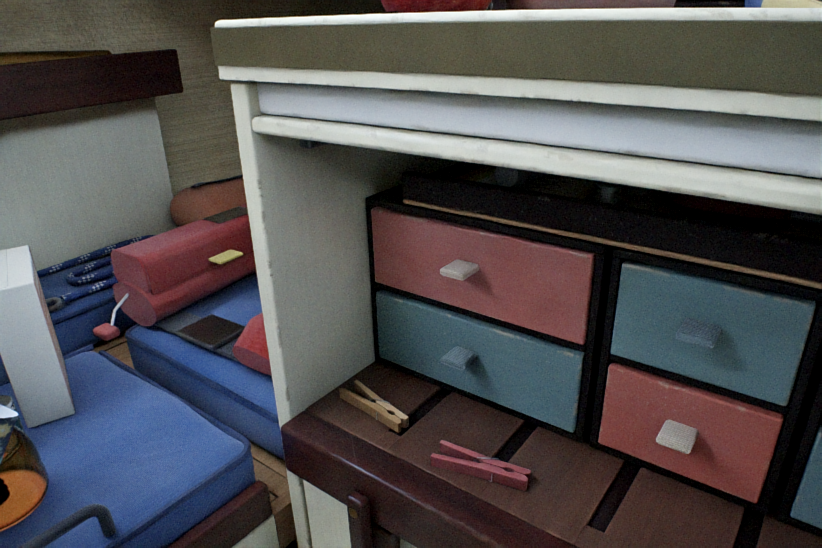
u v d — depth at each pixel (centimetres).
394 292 52.5
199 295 79.3
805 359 33.4
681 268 36.1
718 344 36.0
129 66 89.1
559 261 40.9
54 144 92.0
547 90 25.7
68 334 82.3
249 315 79.2
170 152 122.9
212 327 73.2
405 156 54.0
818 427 34.8
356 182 49.5
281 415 50.3
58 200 94.4
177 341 73.1
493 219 43.3
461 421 48.5
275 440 60.9
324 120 37.2
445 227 46.0
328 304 50.1
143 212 106.9
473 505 40.0
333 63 32.3
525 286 43.3
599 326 41.7
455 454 44.3
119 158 101.0
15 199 89.2
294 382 48.9
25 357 55.0
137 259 72.2
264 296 45.6
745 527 37.9
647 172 25.0
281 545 58.4
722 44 20.8
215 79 129.9
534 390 46.1
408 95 32.1
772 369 34.5
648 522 38.2
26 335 54.5
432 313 50.0
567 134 27.4
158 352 71.9
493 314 46.1
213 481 52.1
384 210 49.6
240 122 40.2
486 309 46.3
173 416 59.5
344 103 35.1
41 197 92.2
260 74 36.5
